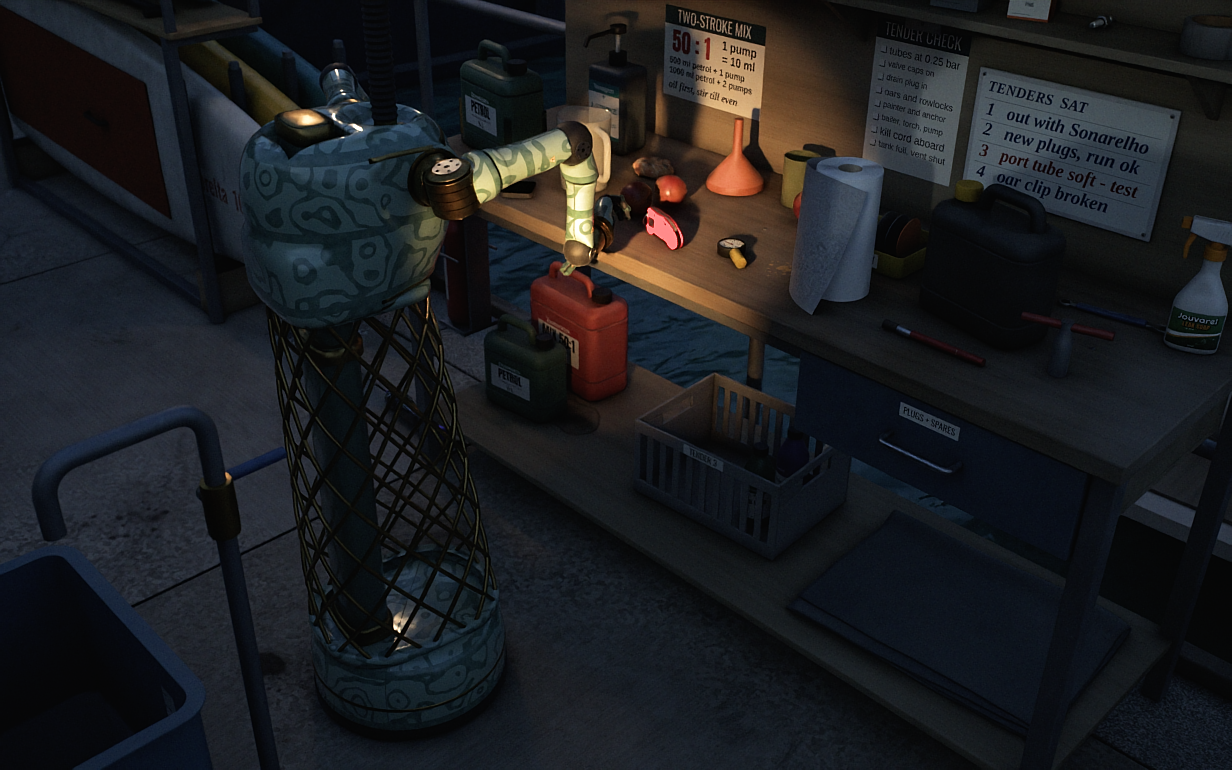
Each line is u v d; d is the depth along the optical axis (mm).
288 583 2817
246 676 1671
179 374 3668
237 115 3615
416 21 3742
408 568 2577
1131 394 1880
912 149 2451
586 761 2352
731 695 2504
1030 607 2470
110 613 1697
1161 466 2009
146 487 3153
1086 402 1859
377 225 1908
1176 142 2063
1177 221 2109
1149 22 2028
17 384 3616
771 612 2488
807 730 2421
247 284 4029
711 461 2639
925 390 1915
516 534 2978
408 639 2318
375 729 2380
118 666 1773
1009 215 1988
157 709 1691
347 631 2368
